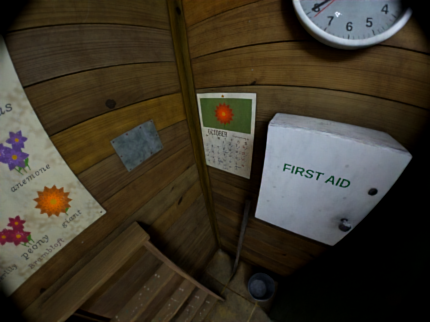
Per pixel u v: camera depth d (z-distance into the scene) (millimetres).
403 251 137
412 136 162
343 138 199
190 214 757
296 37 231
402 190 194
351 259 310
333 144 216
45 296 167
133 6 231
